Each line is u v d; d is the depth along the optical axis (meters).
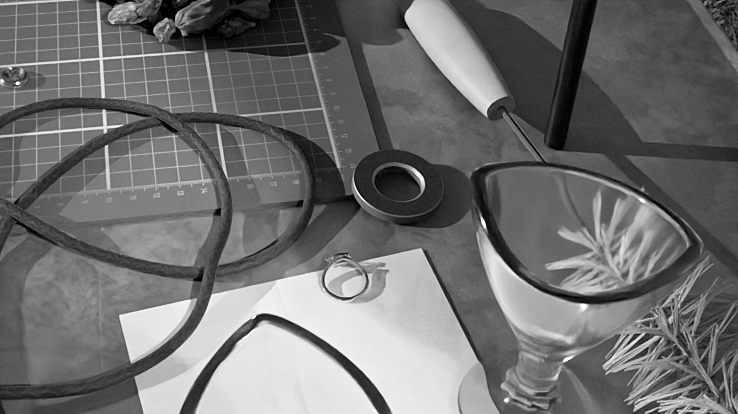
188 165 0.511
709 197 0.519
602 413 0.434
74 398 0.425
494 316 0.464
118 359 0.439
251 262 0.471
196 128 0.529
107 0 0.594
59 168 0.498
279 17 0.591
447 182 0.517
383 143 0.532
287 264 0.477
